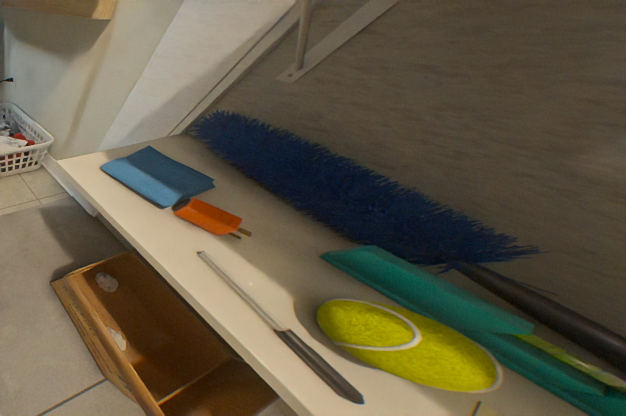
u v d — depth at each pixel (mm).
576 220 183
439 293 180
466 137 209
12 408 497
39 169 1159
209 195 308
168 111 445
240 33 307
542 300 180
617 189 168
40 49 814
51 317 635
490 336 168
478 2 184
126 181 310
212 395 353
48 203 974
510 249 194
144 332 606
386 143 248
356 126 262
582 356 174
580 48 162
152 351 560
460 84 202
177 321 532
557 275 197
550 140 180
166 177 320
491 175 205
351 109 260
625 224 169
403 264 194
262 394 322
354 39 241
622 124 159
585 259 185
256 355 173
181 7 360
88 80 646
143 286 608
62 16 641
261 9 281
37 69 891
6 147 950
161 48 413
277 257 237
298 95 293
